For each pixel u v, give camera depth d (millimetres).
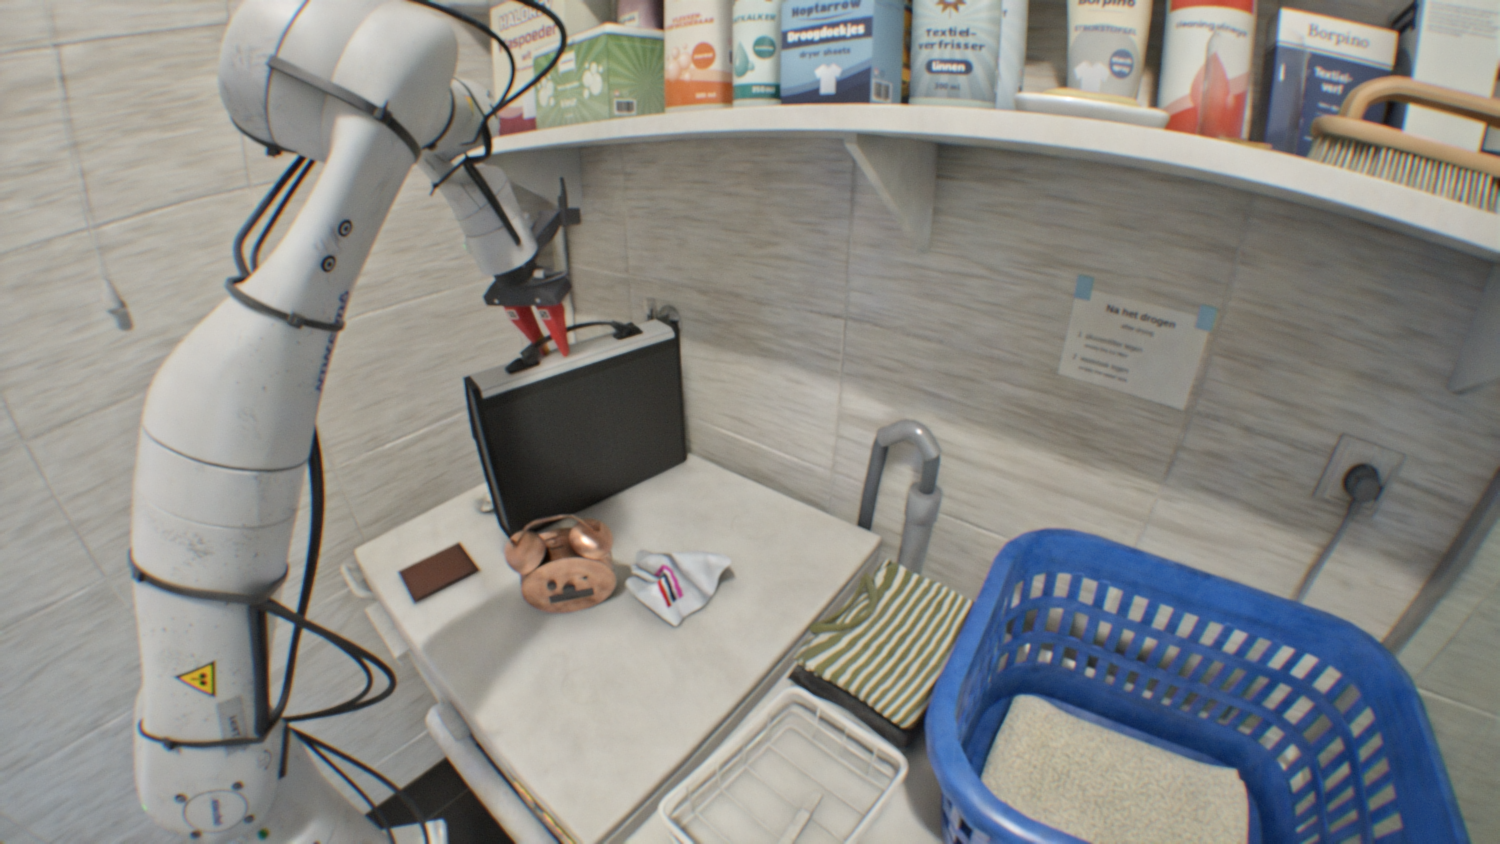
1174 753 405
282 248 189
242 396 184
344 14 168
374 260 792
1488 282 246
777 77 453
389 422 895
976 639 361
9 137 297
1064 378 573
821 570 707
